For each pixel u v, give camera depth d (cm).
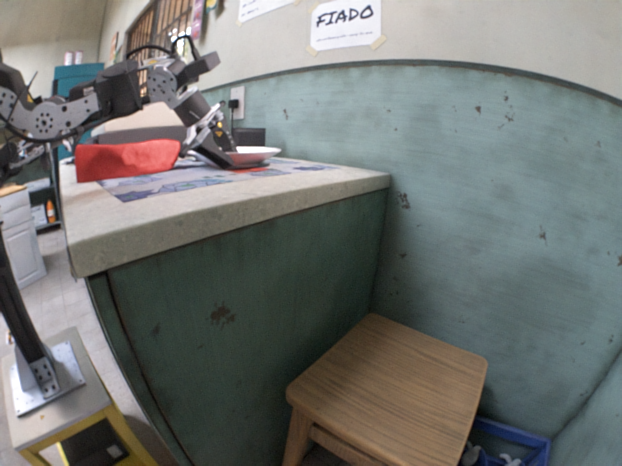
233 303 32.3
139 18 146.2
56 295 142.9
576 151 31.1
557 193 36.1
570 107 29.4
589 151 29.0
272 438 50.6
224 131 46.7
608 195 27.9
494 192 45.2
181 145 81.5
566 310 37.7
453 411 34.1
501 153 42.2
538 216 39.8
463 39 39.3
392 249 64.0
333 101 63.6
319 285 47.1
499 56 35.9
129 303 21.5
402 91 51.9
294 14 62.2
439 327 59.8
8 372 36.7
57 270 174.3
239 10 74.4
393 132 56.2
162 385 26.0
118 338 21.2
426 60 46.0
